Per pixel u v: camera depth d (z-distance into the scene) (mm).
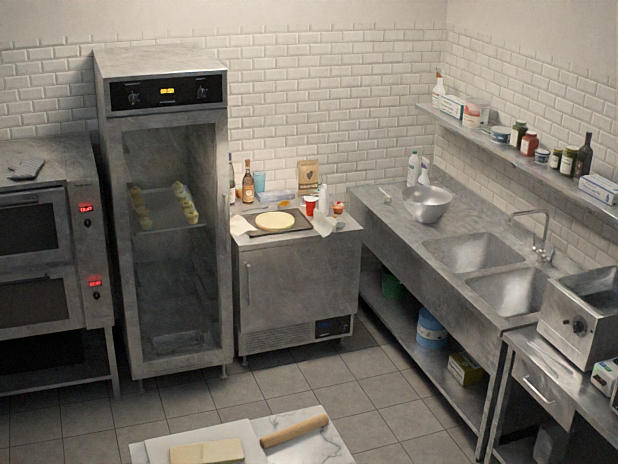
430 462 3637
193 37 4046
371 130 4739
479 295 3756
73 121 3993
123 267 3629
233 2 4042
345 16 4328
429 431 3864
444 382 3974
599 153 3397
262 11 4128
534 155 3681
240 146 4446
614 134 3276
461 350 4271
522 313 3928
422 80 4718
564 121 3619
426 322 4226
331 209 4410
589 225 3540
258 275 4046
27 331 3579
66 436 3710
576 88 3490
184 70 3336
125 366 4327
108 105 3252
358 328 4818
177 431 3803
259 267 4026
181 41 4030
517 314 3918
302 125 4540
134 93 3272
